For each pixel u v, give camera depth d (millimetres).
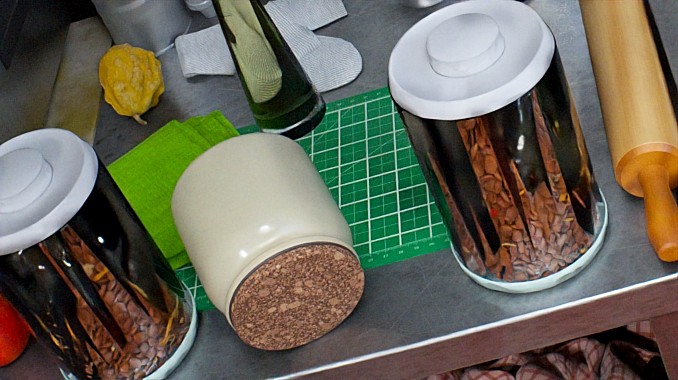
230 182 971
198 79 1315
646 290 950
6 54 1220
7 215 912
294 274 935
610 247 985
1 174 927
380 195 1100
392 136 1156
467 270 986
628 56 1067
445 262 1021
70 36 1446
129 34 1354
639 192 1003
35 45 1327
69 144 955
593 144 1080
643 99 1023
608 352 1186
